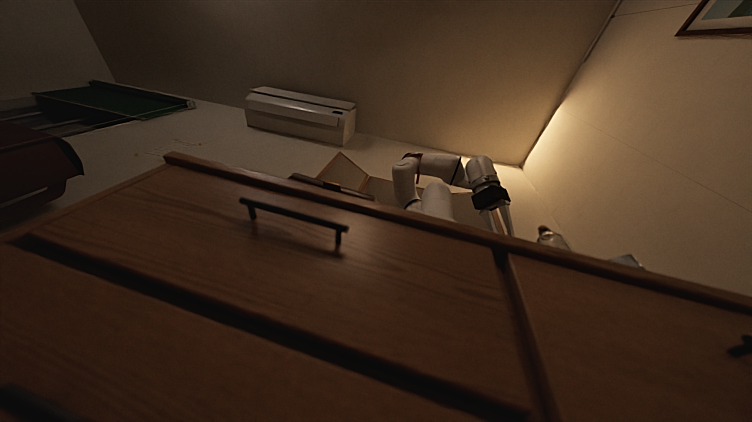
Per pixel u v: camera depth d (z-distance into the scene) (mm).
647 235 733
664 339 240
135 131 1443
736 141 585
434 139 1735
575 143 1165
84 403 155
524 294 265
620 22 1071
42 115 1721
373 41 1472
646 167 790
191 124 1628
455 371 194
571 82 1325
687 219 644
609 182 917
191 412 157
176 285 228
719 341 245
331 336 206
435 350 206
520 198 1311
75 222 276
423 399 177
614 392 195
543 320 241
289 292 235
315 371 183
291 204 349
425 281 264
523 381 194
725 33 649
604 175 948
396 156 1583
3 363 166
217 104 2046
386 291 248
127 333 190
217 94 2008
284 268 257
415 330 218
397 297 244
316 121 1540
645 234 740
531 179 1485
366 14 1400
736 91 609
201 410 158
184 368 176
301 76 1724
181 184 358
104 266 252
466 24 1305
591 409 184
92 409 153
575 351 219
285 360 187
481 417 188
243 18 1596
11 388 135
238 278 241
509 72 1380
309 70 1683
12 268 222
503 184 1426
